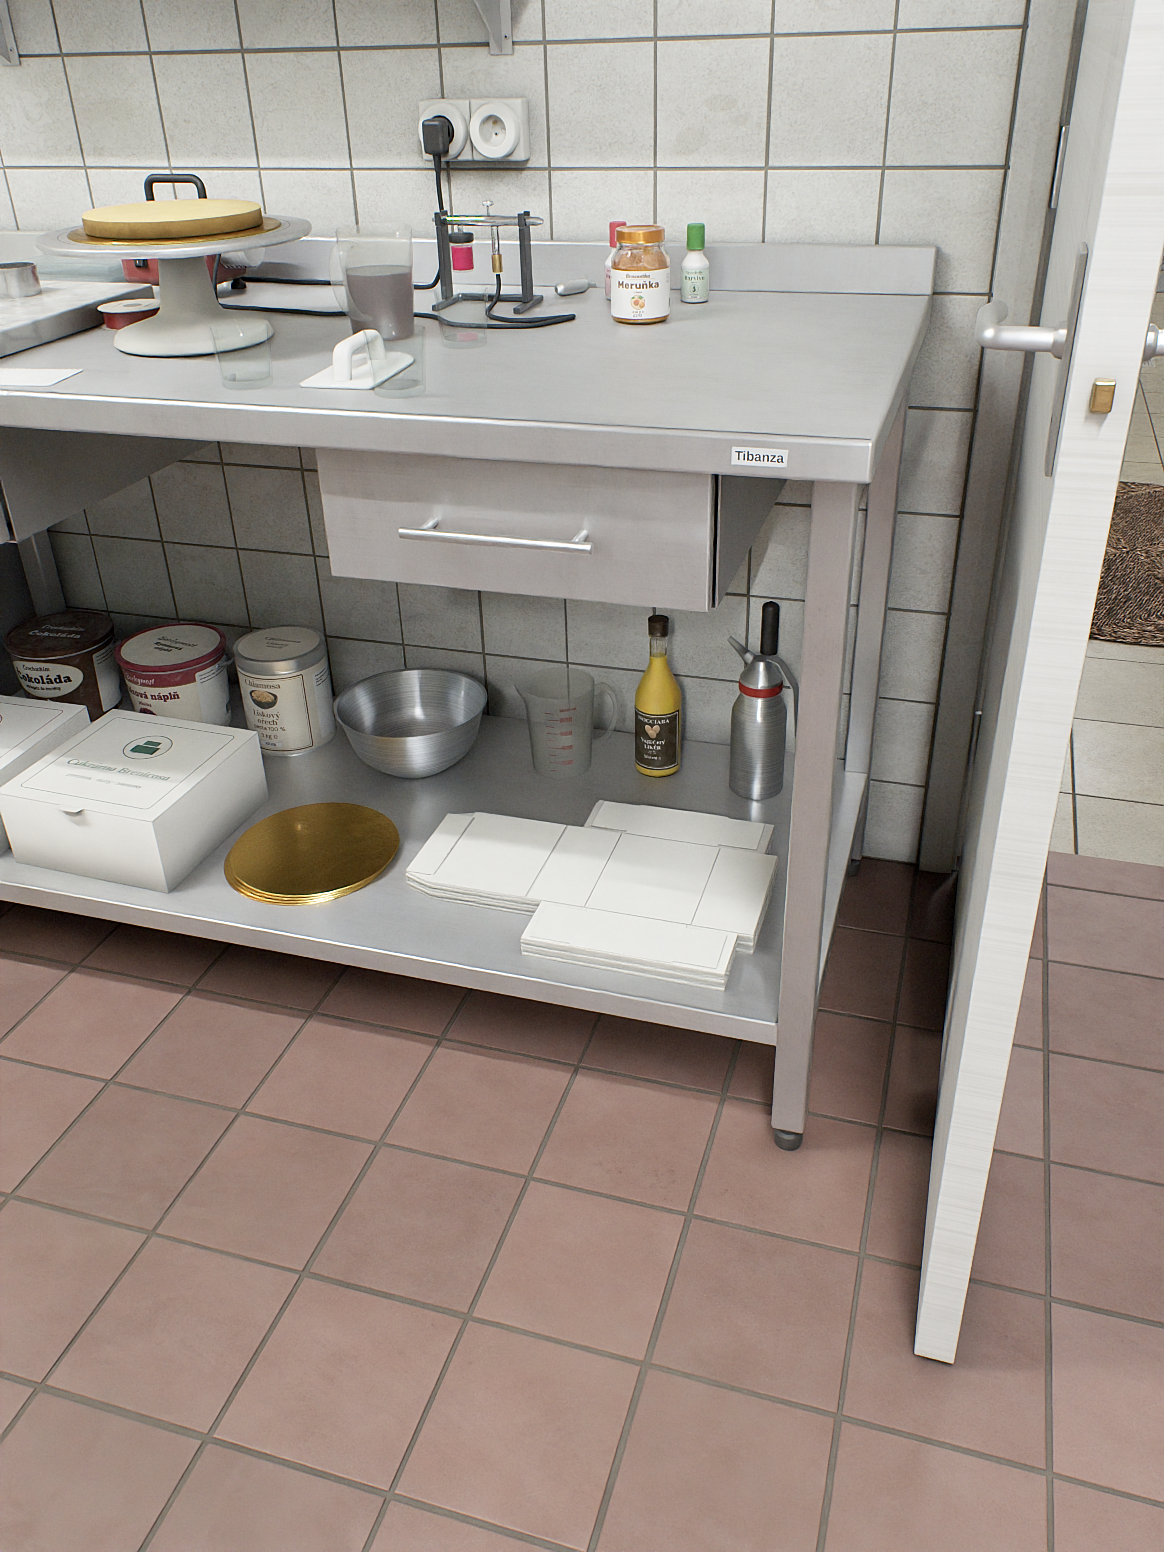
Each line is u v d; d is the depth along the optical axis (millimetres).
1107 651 2779
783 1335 1352
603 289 1769
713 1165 1555
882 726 1994
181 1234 1488
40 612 2321
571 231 1770
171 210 1446
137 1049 1766
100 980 1897
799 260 1684
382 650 2212
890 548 1785
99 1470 1247
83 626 2179
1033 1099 1636
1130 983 1826
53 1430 1284
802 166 1644
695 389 1267
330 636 2233
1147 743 2425
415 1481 1227
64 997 1865
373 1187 1540
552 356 1414
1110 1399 1281
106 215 1418
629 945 1567
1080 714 2532
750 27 1585
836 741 1286
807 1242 1455
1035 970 1857
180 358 1456
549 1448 1252
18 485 1484
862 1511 1191
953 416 1736
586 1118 1628
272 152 1844
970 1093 1132
